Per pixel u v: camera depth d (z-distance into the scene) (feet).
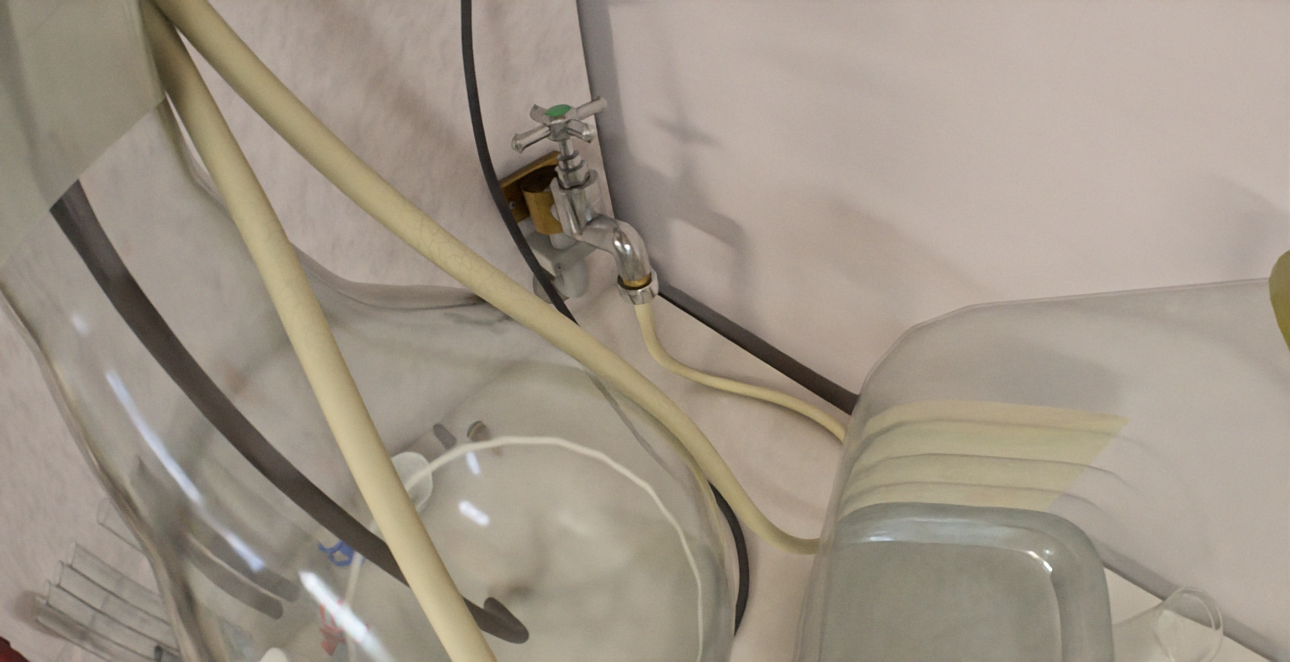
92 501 0.380
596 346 0.556
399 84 0.794
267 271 0.244
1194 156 0.559
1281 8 0.354
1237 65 0.443
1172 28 0.479
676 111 1.198
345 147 0.320
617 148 1.453
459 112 0.943
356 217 0.850
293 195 0.705
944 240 0.952
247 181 0.231
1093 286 0.795
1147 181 0.631
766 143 1.087
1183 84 0.513
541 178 1.164
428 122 0.893
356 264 0.894
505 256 1.243
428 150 0.926
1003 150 0.766
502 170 1.113
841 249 1.142
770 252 1.304
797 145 1.037
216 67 0.202
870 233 1.061
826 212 1.103
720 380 1.358
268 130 0.602
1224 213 0.568
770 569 1.059
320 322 0.271
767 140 1.080
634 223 1.649
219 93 0.482
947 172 0.860
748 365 1.437
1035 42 0.622
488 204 1.126
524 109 1.076
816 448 1.267
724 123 1.126
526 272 1.327
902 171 0.919
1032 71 0.653
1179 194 0.606
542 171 1.154
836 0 0.774
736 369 1.427
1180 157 0.575
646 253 1.051
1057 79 0.636
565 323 0.526
